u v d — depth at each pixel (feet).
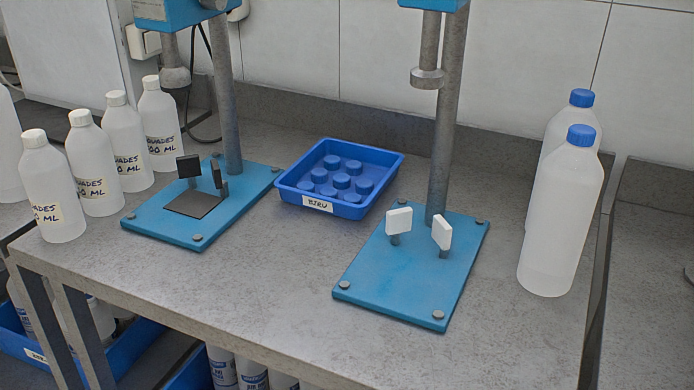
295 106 4.016
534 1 3.119
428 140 3.696
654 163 3.148
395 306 2.499
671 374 2.245
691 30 2.861
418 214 3.114
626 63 3.076
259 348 2.374
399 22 3.517
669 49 2.949
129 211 3.191
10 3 3.973
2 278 5.591
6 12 4.040
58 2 3.763
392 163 3.578
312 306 2.562
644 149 3.266
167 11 2.473
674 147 3.188
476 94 3.540
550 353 2.338
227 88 3.144
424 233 2.965
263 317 2.499
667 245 2.977
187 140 3.947
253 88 4.095
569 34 3.127
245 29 4.031
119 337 4.652
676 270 2.801
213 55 3.046
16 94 4.633
